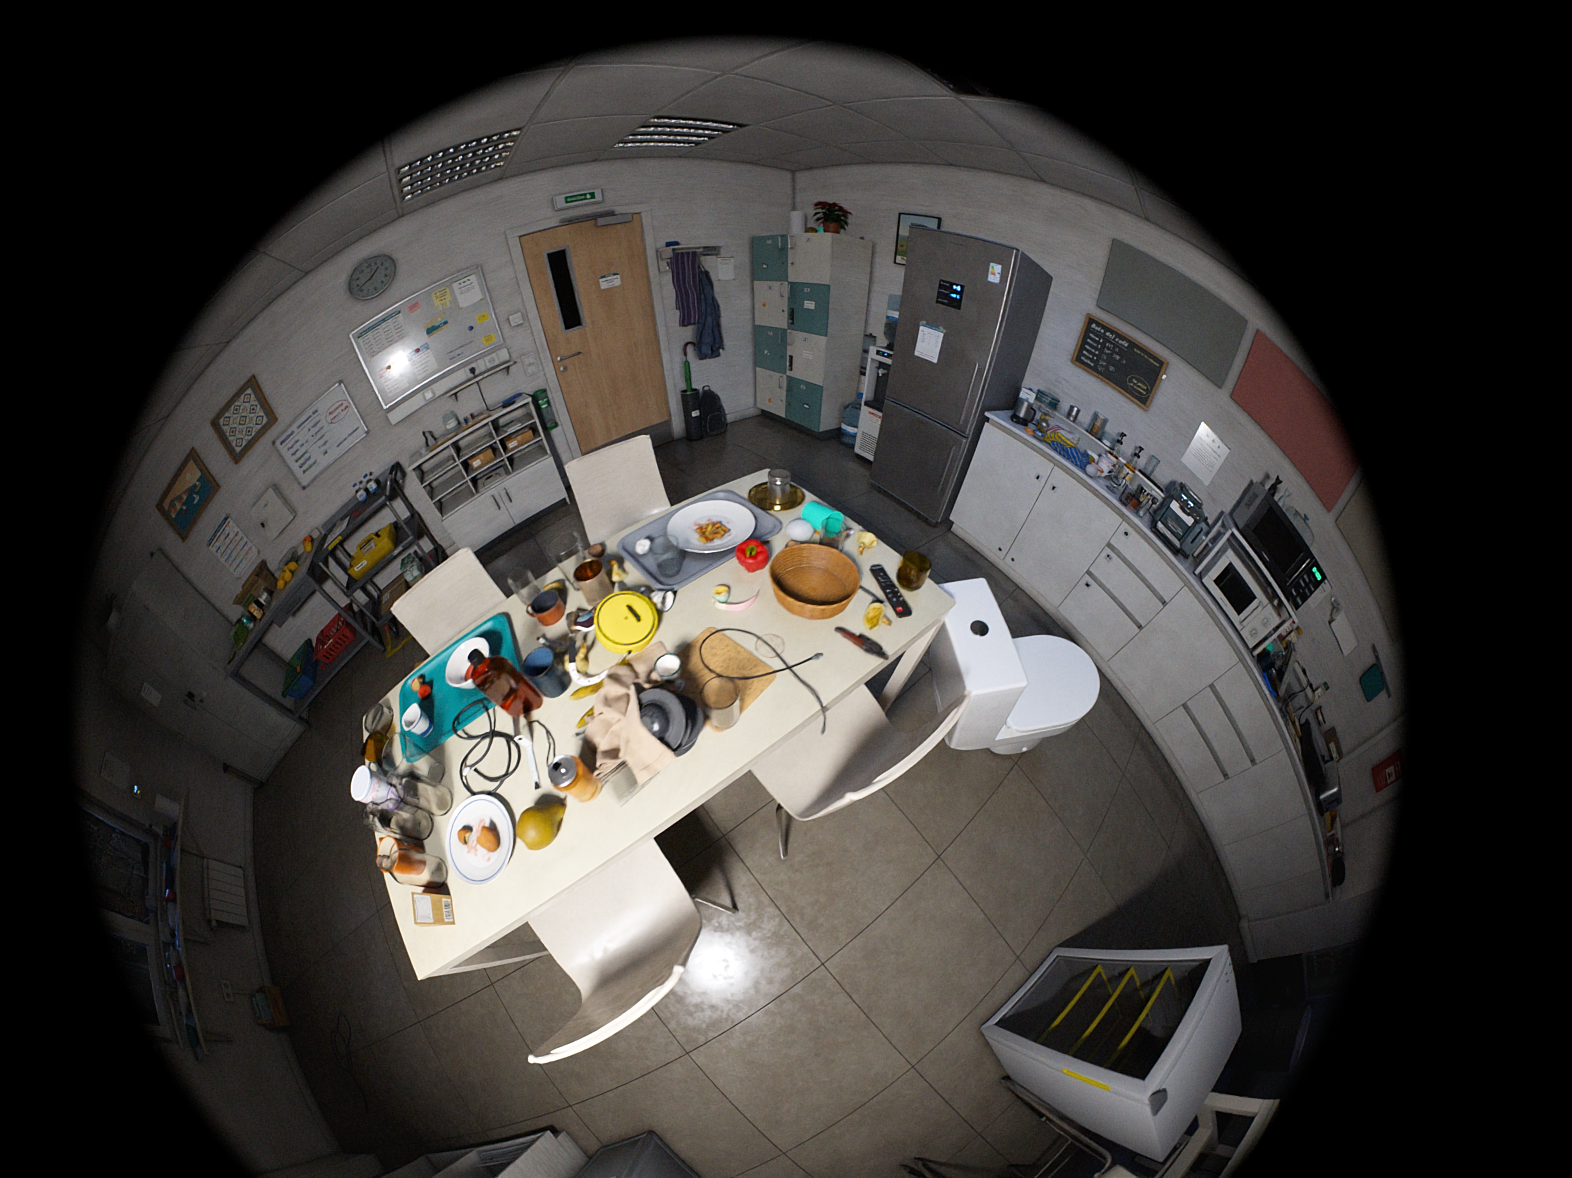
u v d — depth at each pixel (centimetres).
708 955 116.2
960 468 168.3
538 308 125.2
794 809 95.8
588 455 118.7
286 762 154.7
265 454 61.4
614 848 63.7
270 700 127.4
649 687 68.7
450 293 80.9
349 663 189.8
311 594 148.9
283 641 144.8
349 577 153.8
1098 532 118.7
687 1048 100.3
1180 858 104.5
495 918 57.3
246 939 73.5
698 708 71.0
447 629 113.1
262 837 126.0
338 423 93.0
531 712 76.6
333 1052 70.1
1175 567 88.8
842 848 131.0
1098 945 98.1
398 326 76.0
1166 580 94.7
